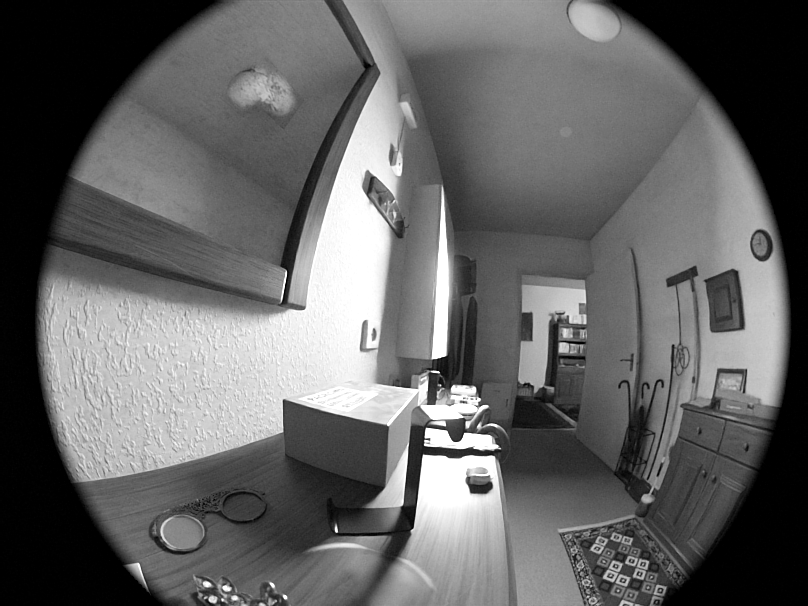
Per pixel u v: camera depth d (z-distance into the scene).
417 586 0.074
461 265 1.634
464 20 0.343
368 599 0.060
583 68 0.394
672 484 0.388
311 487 0.173
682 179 0.509
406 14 0.333
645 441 0.953
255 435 0.249
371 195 0.533
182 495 0.081
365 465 0.202
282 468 0.192
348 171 0.435
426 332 0.816
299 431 0.221
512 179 1.592
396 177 0.723
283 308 0.315
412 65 0.675
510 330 2.424
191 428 0.153
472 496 0.185
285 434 0.224
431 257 0.845
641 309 1.282
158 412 0.115
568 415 2.922
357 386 0.370
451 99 0.909
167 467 0.099
